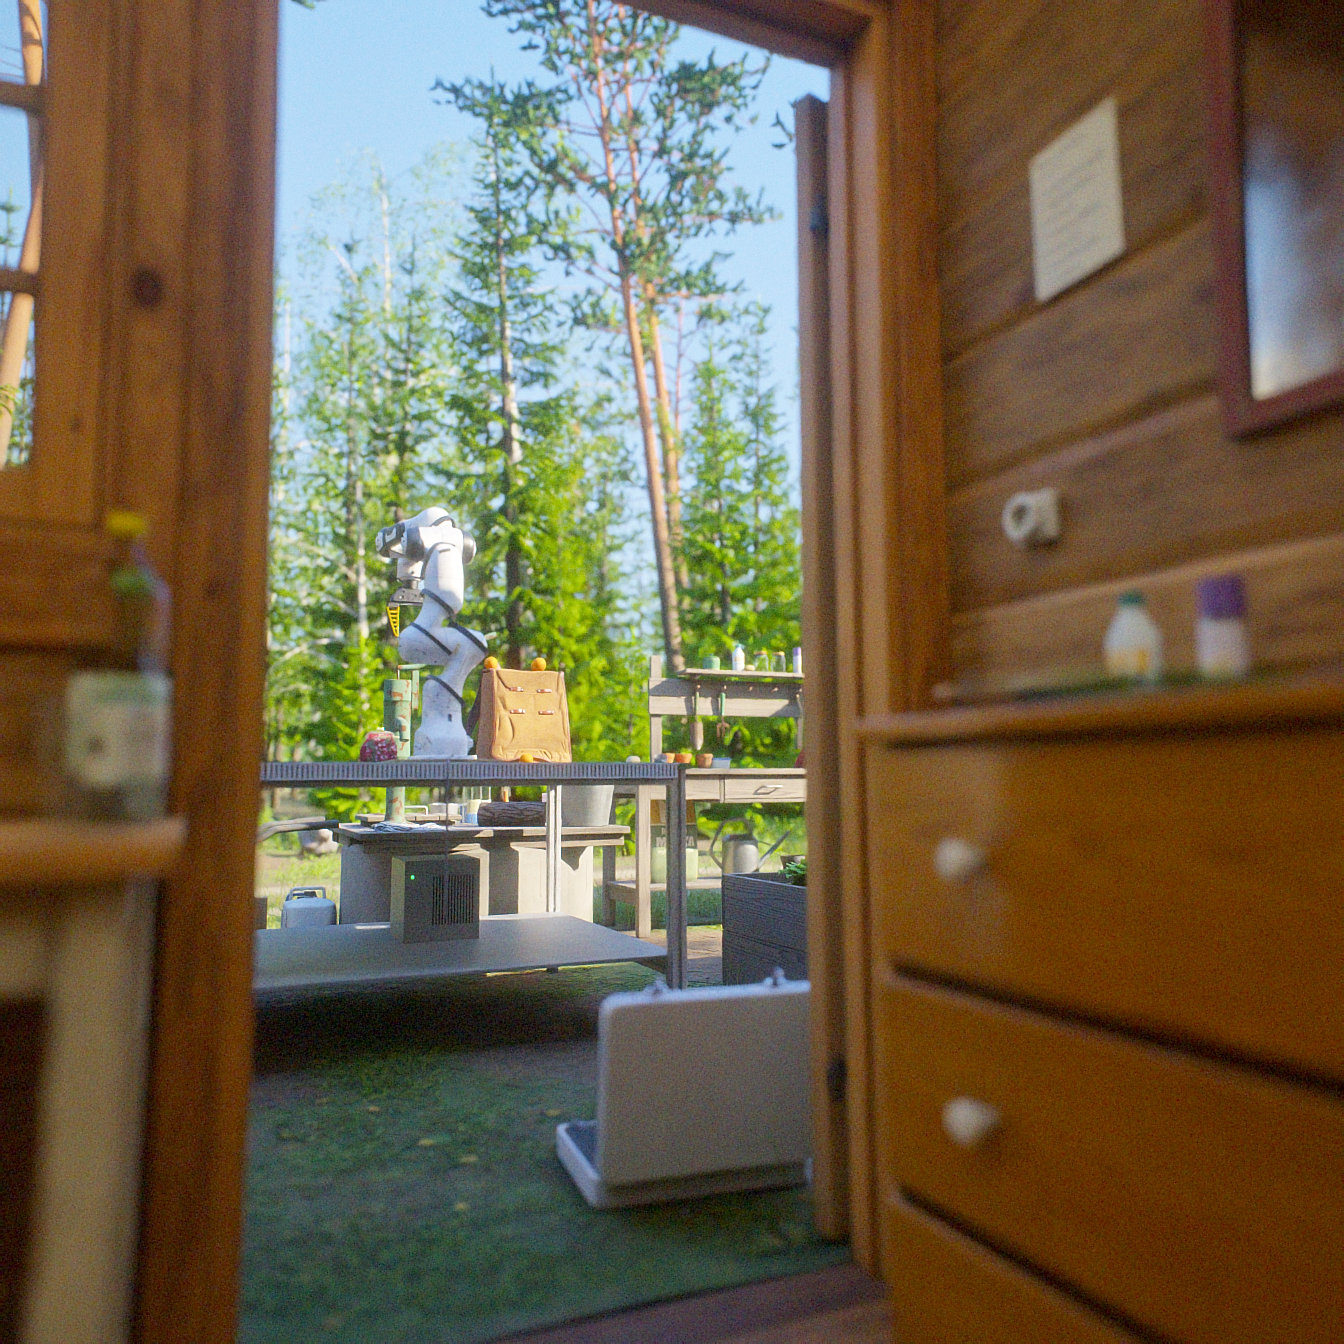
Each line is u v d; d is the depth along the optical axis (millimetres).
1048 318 1546
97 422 1256
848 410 1784
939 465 1732
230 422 1297
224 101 1332
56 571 1210
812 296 1919
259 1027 3340
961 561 1697
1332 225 1152
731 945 3906
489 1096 2597
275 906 6689
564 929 3769
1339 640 1138
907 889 1126
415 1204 1933
